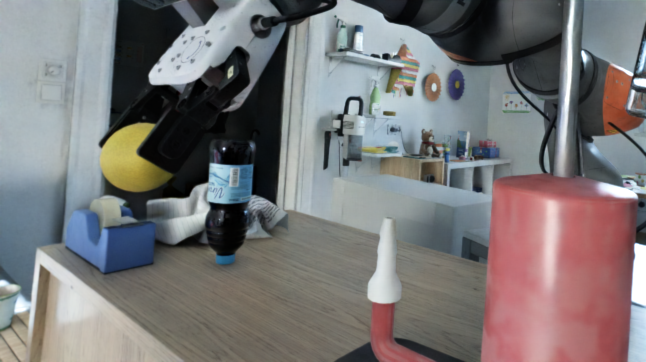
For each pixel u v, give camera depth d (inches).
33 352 23.46
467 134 144.79
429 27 24.01
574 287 8.47
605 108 36.67
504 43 28.55
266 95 182.09
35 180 63.27
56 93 64.23
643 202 94.05
